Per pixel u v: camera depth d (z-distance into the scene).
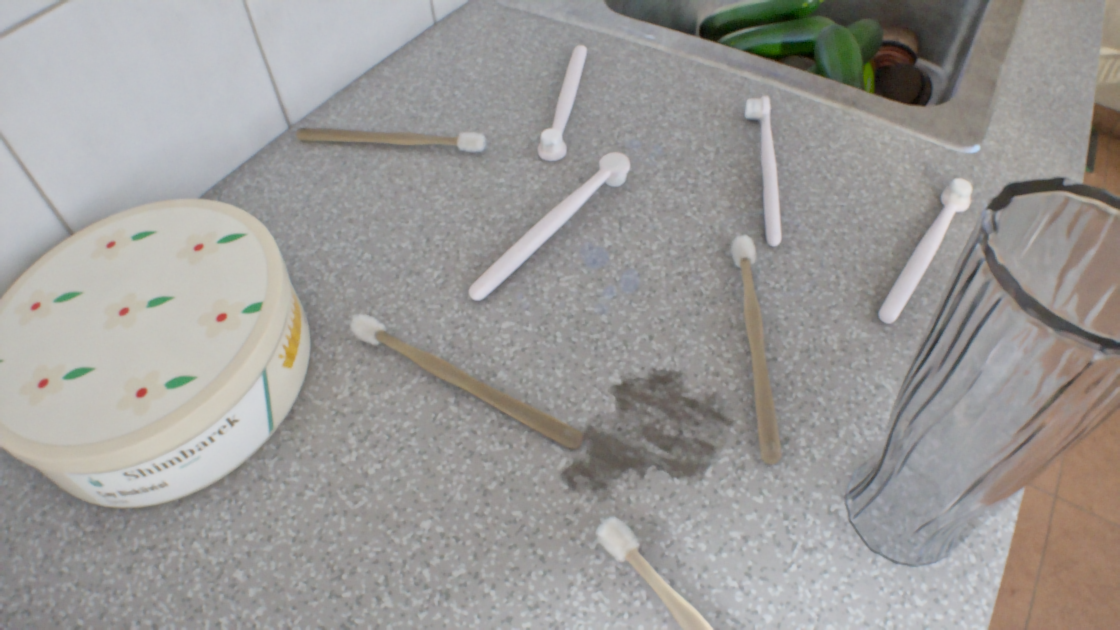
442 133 0.588
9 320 0.385
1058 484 1.343
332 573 0.361
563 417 0.419
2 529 0.371
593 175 0.552
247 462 0.401
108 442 0.334
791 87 0.622
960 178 0.551
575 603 0.352
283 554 0.367
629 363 0.442
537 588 0.357
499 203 0.533
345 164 0.566
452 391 0.431
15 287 0.402
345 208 0.533
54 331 0.379
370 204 0.535
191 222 0.433
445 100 0.618
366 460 0.402
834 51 0.743
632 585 0.357
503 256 0.482
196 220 0.434
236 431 0.380
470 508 0.384
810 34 0.854
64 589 0.351
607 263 0.494
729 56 0.655
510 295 0.477
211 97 0.519
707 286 0.480
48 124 0.416
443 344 0.453
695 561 0.364
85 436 0.336
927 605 0.346
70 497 0.385
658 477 0.394
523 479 0.395
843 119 0.598
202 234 0.426
